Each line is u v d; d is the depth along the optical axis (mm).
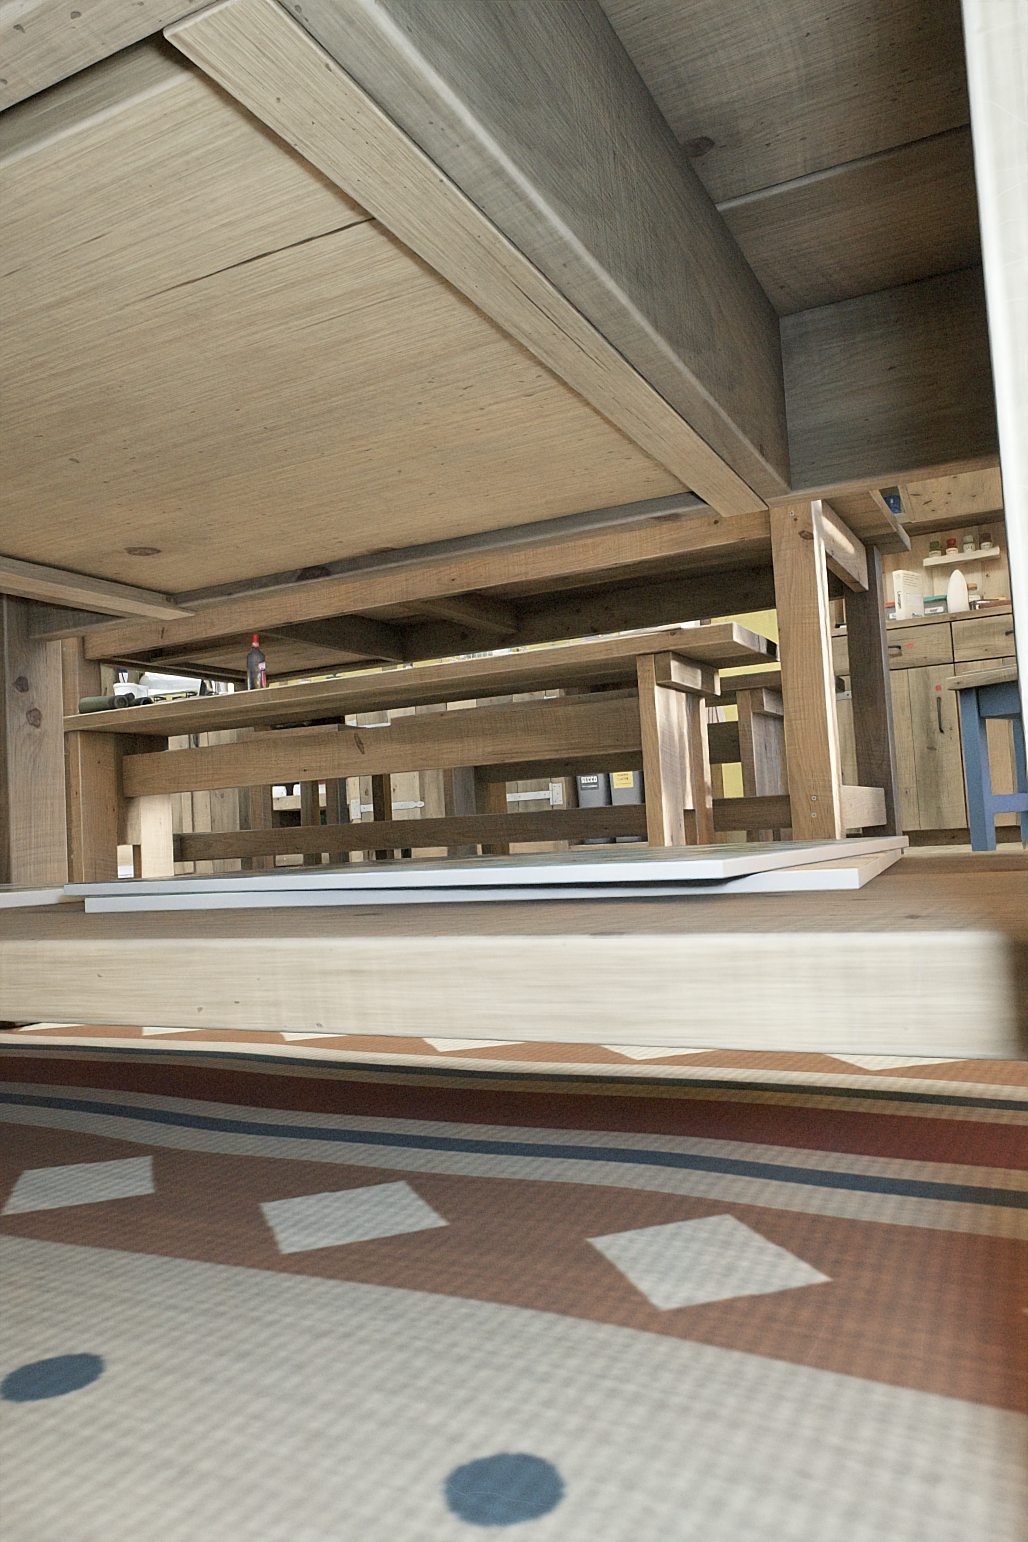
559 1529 199
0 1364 276
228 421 489
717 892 317
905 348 578
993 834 2567
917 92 428
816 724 1826
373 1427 237
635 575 2567
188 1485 219
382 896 360
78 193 315
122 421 482
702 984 203
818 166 473
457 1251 336
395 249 354
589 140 350
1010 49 129
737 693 2351
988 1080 511
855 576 2271
